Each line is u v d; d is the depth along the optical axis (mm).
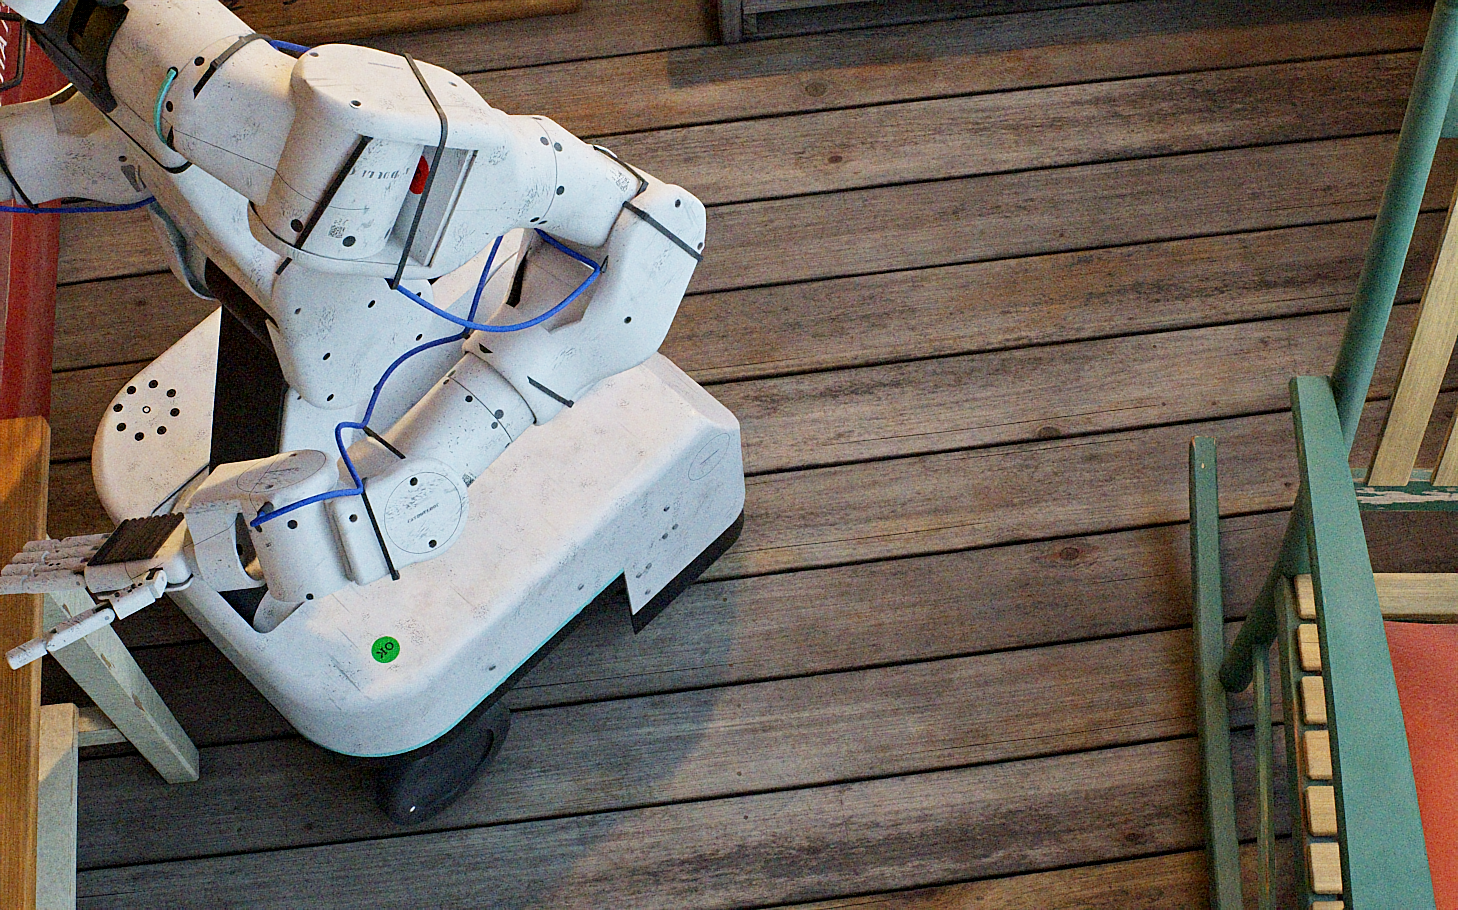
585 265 1645
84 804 2426
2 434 1818
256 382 1967
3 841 1638
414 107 1429
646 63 2921
